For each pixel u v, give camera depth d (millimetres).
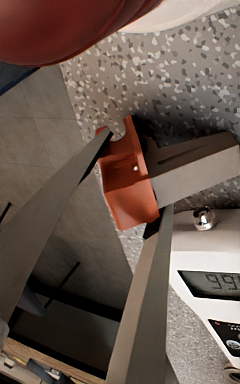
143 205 143
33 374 2456
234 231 178
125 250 268
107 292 2602
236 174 161
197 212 188
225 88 140
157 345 119
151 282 130
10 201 2036
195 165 145
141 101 157
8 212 2157
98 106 166
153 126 167
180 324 343
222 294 219
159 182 142
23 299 1945
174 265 204
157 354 118
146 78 146
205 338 350
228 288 212
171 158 147
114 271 2297
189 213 203
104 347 2600
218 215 193
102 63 144
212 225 185
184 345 384
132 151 145
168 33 126
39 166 1669
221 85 139
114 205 138
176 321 340
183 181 148
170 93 149
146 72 143
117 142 149
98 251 2159
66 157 1557
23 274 88
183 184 149
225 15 114
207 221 183
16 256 88
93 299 2810
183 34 124
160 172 140
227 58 128
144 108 160
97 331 2682
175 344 390
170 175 142
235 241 177
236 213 189
